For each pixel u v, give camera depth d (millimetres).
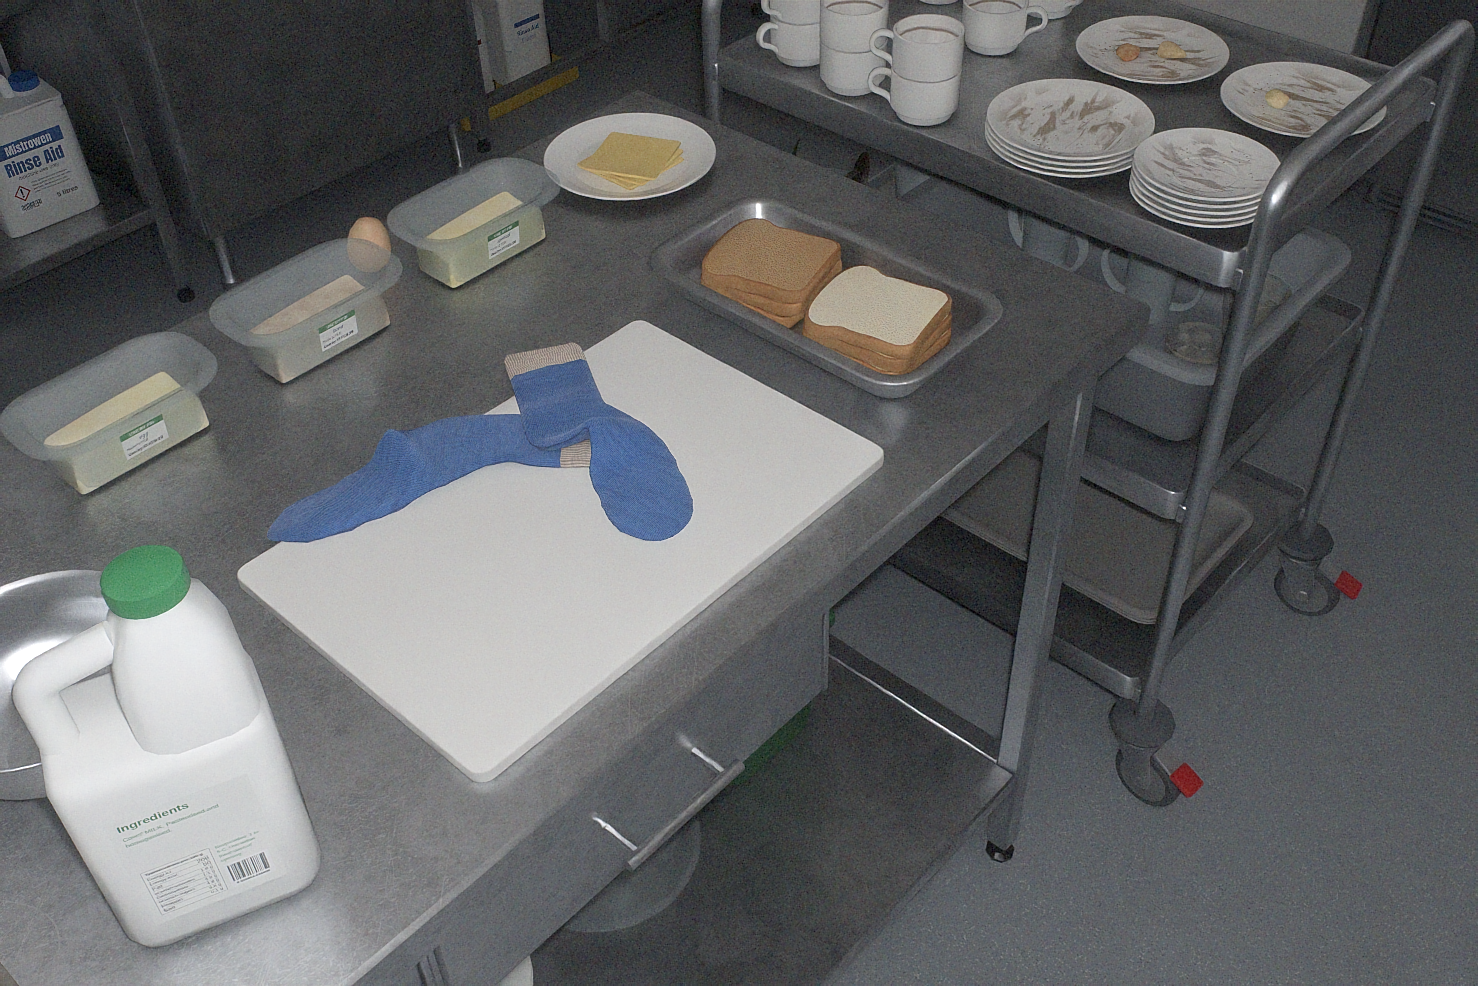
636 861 1086
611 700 1053
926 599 2356
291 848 906
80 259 3173
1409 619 2296
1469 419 2651
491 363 1356
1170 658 2002
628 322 1399
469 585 1126
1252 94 1772
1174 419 1776
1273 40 1862
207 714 814
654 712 1044
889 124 1715
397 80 3089
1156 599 2049
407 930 921
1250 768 2093
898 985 1859
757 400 1286
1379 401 2695
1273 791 2063
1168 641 1859
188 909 896
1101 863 1983
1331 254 1857
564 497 1198
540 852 996
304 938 917
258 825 878
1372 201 3176
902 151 1722
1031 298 1410
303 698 1063
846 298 1344
